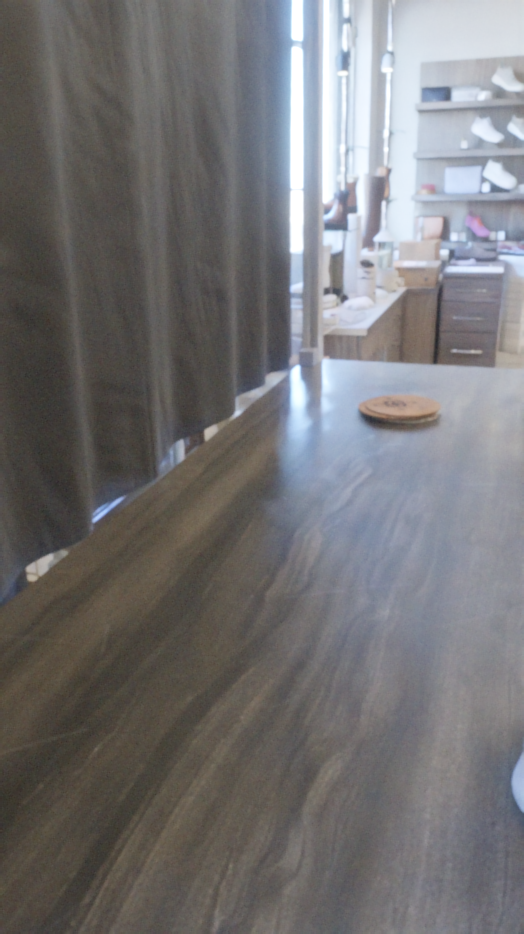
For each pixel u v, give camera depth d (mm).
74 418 629
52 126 568
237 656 491
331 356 3131
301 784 385
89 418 689
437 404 991
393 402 1005
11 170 543
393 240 3908
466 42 5108
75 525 648
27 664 488
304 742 414
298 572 595
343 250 3828
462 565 600
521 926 309
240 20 962
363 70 5061
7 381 569
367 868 337
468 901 320
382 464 819
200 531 670
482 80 5135
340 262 3863
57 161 579
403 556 617
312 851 346
